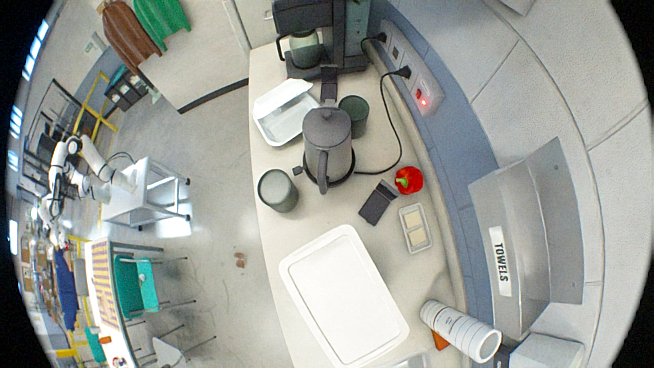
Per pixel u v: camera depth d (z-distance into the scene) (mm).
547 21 77
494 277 227
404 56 475
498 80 238
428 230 550
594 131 65
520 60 169
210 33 1164
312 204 600
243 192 1560
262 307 1297
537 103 167
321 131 423
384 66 689
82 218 1452
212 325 1225
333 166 507
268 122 661
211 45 1280
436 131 507
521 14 112
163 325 1164
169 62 1186
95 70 1105
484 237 255
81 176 575
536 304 172
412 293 515
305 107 698
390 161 636
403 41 475
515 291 173
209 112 1827
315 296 354
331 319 340
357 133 623
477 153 360
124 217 1489
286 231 578
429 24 359
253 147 660
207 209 1521
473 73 296
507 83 219
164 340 1108
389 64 662
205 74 1541
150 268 936
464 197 440
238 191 1564
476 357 204
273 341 1213
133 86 1772
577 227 110
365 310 344
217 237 1453
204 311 1259
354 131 607
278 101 528
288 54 740
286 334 486
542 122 168
